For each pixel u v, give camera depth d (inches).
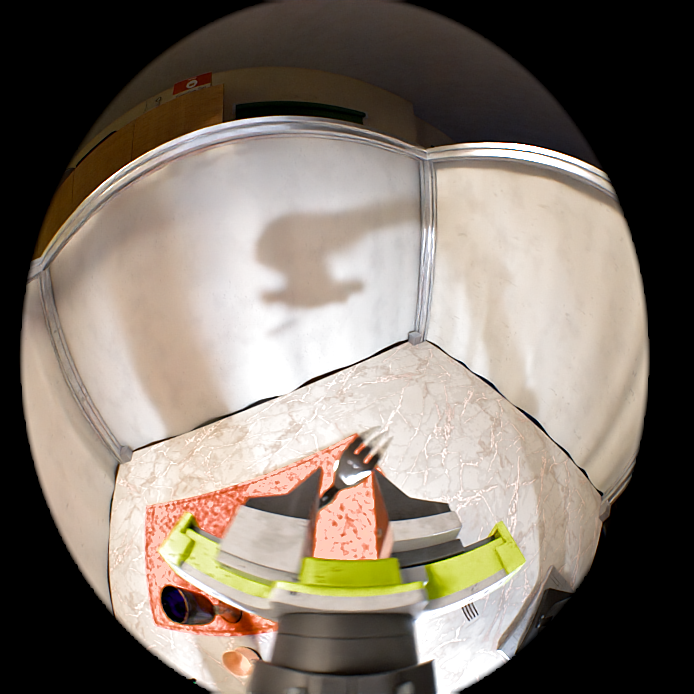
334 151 14.90
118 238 8.16
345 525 12.14
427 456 15.96
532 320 13.93
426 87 25.05
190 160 9.34
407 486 14.12
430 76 19.12
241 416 21.63
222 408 21.30
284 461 17.06
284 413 21.82
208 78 10.10
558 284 9.74
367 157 16.43
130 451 14.91
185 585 6.32
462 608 5.03
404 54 13.24
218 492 13.92
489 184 12.99
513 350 17.29
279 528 2.81
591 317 6.45
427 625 5.01
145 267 11.28
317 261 20.05
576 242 6.07
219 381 19.77
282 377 23.13
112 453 12.25
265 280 17.79
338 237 19.65
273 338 20.66
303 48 13.24
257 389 22.98
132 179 6.01
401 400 21.87
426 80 21.59
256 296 18.14
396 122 39.85
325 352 25.55
